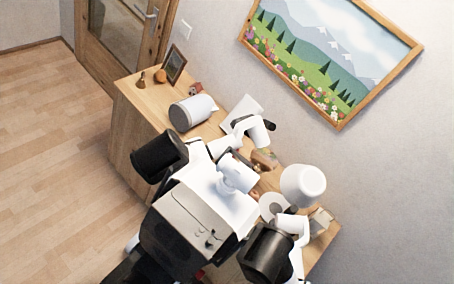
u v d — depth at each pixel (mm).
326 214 1471
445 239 1347
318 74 1383
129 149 2008
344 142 1465
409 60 1115
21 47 2724
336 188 1614
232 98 1821
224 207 901
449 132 1154
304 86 1456
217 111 1871
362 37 1193
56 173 2238
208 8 1642
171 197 850
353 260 1758
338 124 1418
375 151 1382
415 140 1247
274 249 878
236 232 864
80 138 2453
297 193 1324
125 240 2136
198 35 1775
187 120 1595
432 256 1423
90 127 2536
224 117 1862
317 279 2042
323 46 1311
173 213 821
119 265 1878
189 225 818
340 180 1576
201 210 861
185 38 1838
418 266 1496
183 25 1801
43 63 2740
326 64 1338
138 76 1823
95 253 2030
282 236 905
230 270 1836
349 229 1678
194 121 1638
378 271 1673
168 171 857
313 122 1530
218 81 1834
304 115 1546
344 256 1790
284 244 895
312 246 1563
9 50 2664
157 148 948
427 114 1176
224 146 1254
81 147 2413
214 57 1770
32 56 2744
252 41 1535
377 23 1138
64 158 2319
